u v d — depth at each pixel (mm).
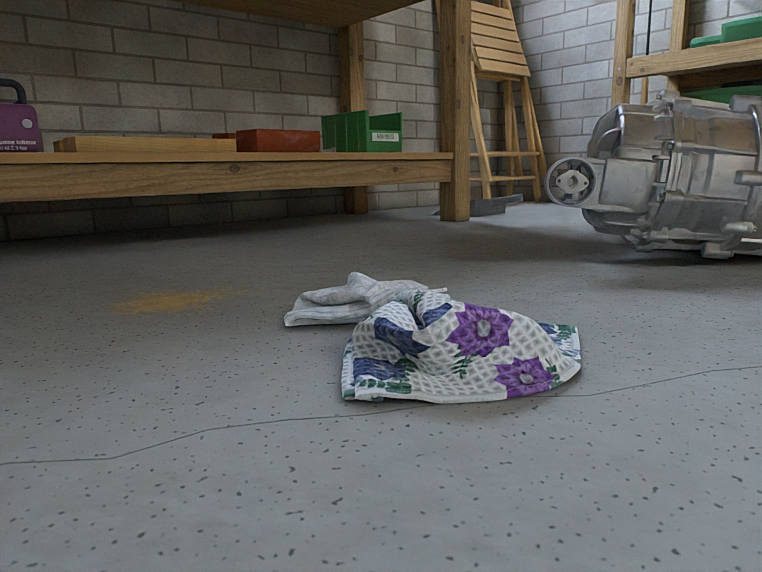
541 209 2269
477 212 1998
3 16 1516
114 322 692
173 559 266
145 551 272
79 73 1648
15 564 265
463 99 1782
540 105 2680
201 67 1871
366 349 507
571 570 253
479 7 2460
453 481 327
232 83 1947
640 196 898
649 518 289
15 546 278
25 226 1615
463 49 1752
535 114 2707
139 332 646
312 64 2136
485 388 449
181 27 1813
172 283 926
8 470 350
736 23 1693
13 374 519
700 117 909
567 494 312
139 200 1804
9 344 611
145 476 340
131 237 1600
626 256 1094
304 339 606
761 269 935
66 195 1129
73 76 1640
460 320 454
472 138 2757
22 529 291
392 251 1225
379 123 1865
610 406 423
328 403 439
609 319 657
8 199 1068
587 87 2492
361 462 350
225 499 314
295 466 347
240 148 1541
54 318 718
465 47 1756
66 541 281
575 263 1030
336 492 318
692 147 862
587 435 379
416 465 345
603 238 1361
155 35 1767
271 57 2025
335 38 2184
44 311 755
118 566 262
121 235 1657
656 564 256
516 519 291
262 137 1492
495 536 278
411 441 376
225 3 1778
